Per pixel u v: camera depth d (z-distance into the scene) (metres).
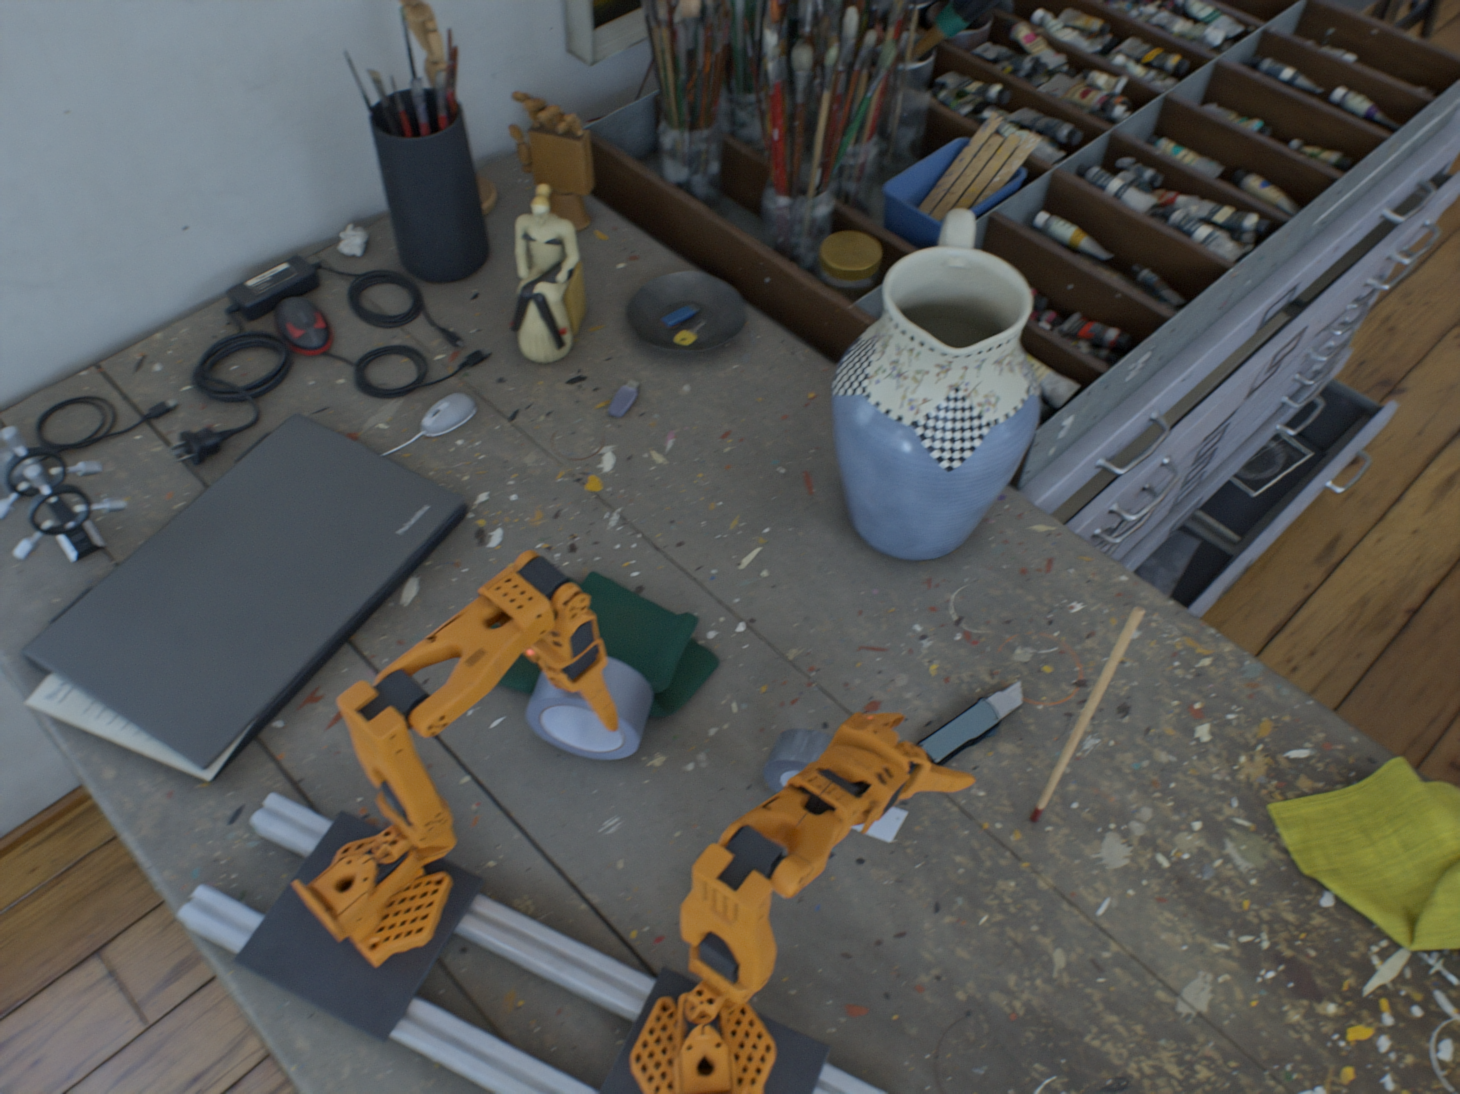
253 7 1.370
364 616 1.206
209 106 1.403
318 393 1.417
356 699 0.836
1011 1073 0.960
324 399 1.411
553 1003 0.989
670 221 1.603
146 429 1.378
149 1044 1.687
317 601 1.194
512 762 1.124
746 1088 0.902
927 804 1.103
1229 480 2.151
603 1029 0.977
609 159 1.628
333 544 1.239
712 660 1.187
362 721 0.826
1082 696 1.177
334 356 1.449
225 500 1.273
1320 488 2.122
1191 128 1.724
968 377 1.067
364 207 1.645
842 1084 0.925
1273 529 2.045
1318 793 1.116
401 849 0.956
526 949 0.986
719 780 1.115
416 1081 0.950
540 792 1.105
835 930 1.030
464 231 1.493
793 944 1.022
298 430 1.336
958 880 1.059
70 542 1.264
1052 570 1.271
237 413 1.395
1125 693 1.179
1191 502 2.005
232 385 1.393
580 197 1.585
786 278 1.483
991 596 1.249
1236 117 1.786
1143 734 1.151
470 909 1.011
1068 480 1.410
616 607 1.223
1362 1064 0.968
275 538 1.242
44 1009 1.713
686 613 1.203
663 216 1.608
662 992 0.960
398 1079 0.951
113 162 1.361
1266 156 1.664
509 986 0.997
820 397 1.425
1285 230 1.544
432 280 1.532
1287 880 1.063
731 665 1.193
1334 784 1.122
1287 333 1.678
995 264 1.101
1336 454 2.218
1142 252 1.572
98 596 1.194
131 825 1.080
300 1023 0.976
